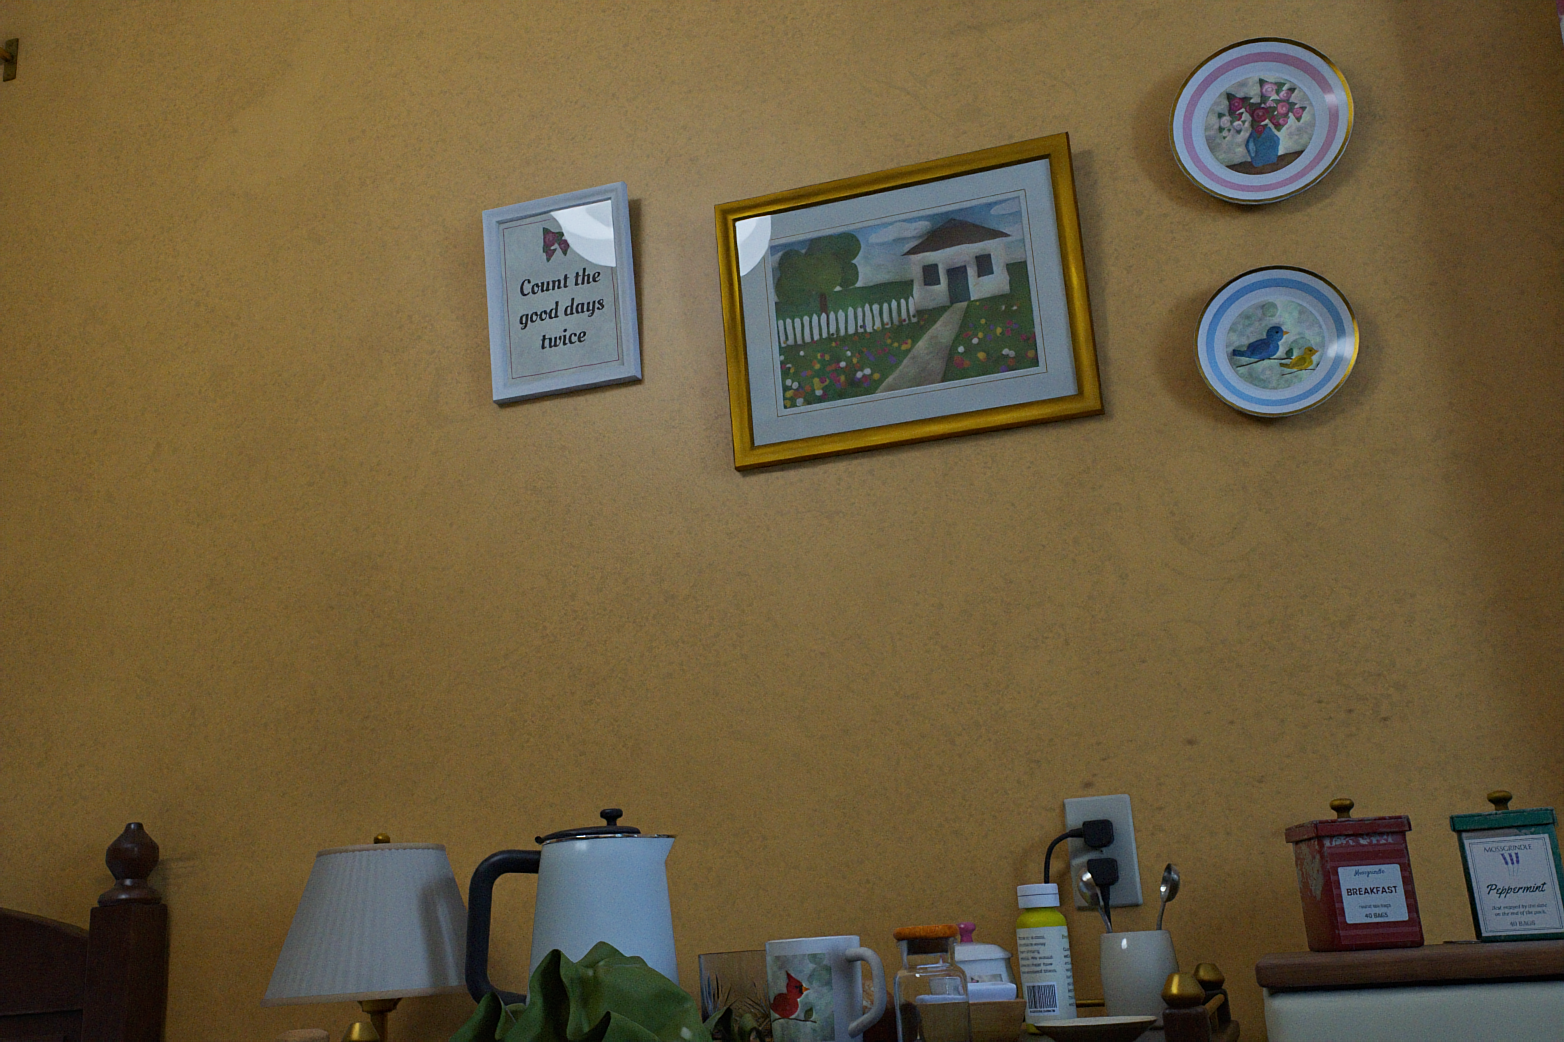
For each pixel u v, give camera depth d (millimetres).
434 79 2153
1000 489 1762
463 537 1959
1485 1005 1042
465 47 2151
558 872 1540
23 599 2143
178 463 2122
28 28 2413
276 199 2185
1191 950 1581
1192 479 1699
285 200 2180
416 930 1609
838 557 1801
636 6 2081
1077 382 1753
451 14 2172
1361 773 1575
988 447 1779
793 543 1822
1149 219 1789
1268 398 1686
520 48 2122
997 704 1702
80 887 2000
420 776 1893
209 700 2012
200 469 2108
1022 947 1468
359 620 1974
